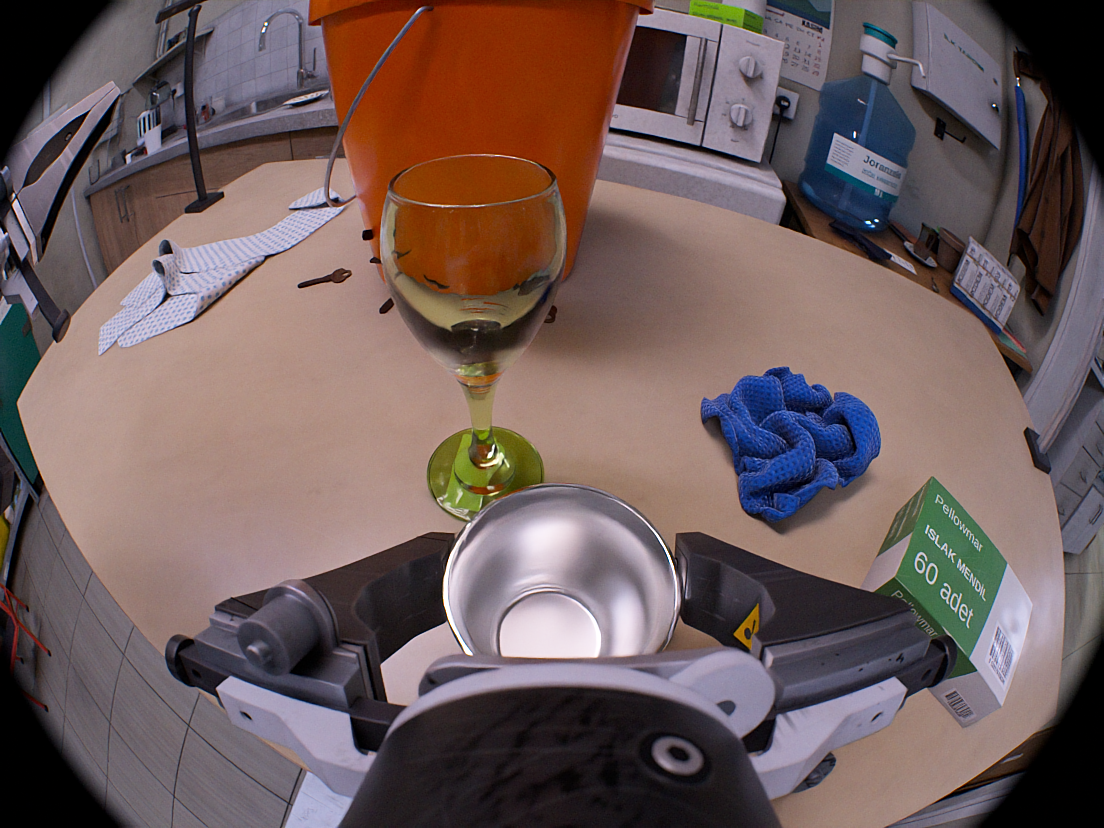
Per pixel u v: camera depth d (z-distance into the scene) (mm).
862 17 565
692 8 594
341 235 447
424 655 183
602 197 548
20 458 667
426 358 317
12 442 600
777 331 374
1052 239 370
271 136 774
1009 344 637
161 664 692
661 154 684
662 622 133
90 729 324
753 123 627
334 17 176
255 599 86
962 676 130
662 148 691
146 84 981
